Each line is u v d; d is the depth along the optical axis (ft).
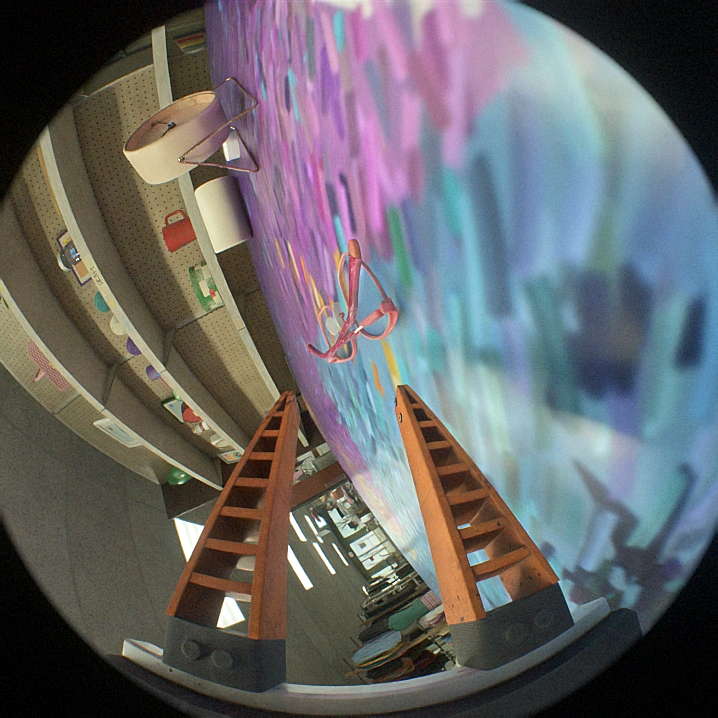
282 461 0.213
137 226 1.787
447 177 0.172
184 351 3.154
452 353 0.291
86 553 1.709
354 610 14.931
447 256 0.226
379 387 0.567
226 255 2.727
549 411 0.191
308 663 4.709
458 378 0.302
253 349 2.962
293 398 0.293
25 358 1.262
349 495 8.217
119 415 2.300
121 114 0.801
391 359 0.448
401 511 1.094
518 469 0.258
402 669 4.336
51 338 1.270
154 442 2.930
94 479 3.111
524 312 0.179
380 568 33.488
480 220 0.172
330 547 26.735
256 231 1.083
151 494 5.090
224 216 1.024
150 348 2.173
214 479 4.430
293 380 4.914
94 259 1.265
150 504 4.773
